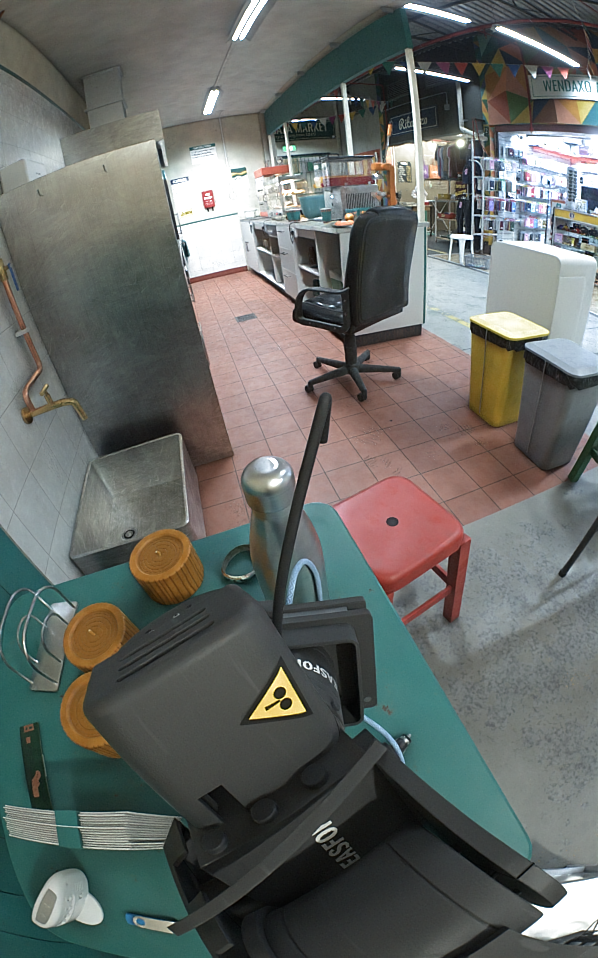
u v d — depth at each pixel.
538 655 0.999
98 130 1.652
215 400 1.747
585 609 1.075
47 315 1.253
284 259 3.710
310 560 0.342
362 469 1.770
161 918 0.187
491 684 0.965
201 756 0.078
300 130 8.478
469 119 4.578
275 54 2.201
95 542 1.374
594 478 1.527
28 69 0.811
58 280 1.191
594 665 0.923
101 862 0.235
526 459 1.687
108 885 0.211
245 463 1.906
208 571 0.544
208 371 1.648
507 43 2.691
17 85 0.779
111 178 1.033
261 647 0.088
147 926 0.169
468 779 0.295
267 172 4.364
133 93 2.433
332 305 2.130
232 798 0.086
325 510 0.613
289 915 0.052
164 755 0.075
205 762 0.078
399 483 1.023
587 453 1.403
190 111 3.686
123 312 1.365
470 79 3.876
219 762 0.080
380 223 1.543
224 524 1.601
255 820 0.074
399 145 6.879
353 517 0.953
